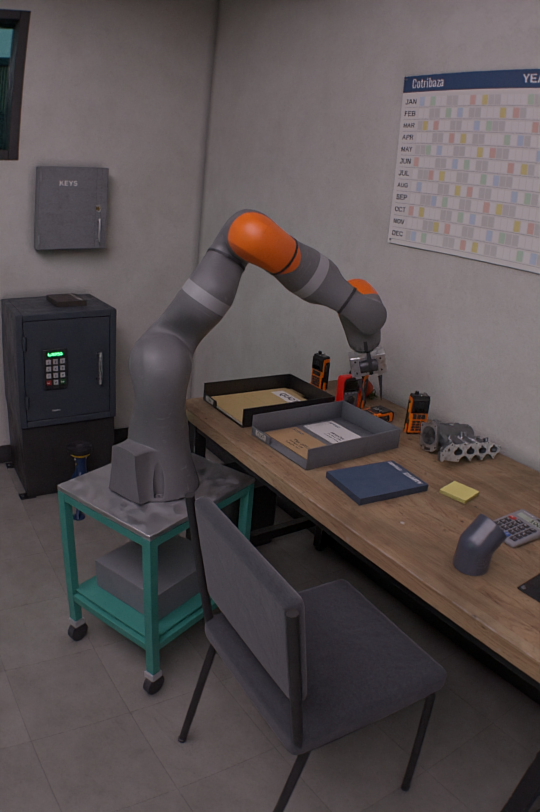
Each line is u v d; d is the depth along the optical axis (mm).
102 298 2972
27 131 2470
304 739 1009
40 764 1309
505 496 1433
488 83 1543
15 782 1235
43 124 2499
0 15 2180
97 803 1225
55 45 2381
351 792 1330
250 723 1552
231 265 1528
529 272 1559
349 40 2000
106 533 2439
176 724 1521
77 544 2334
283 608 892
